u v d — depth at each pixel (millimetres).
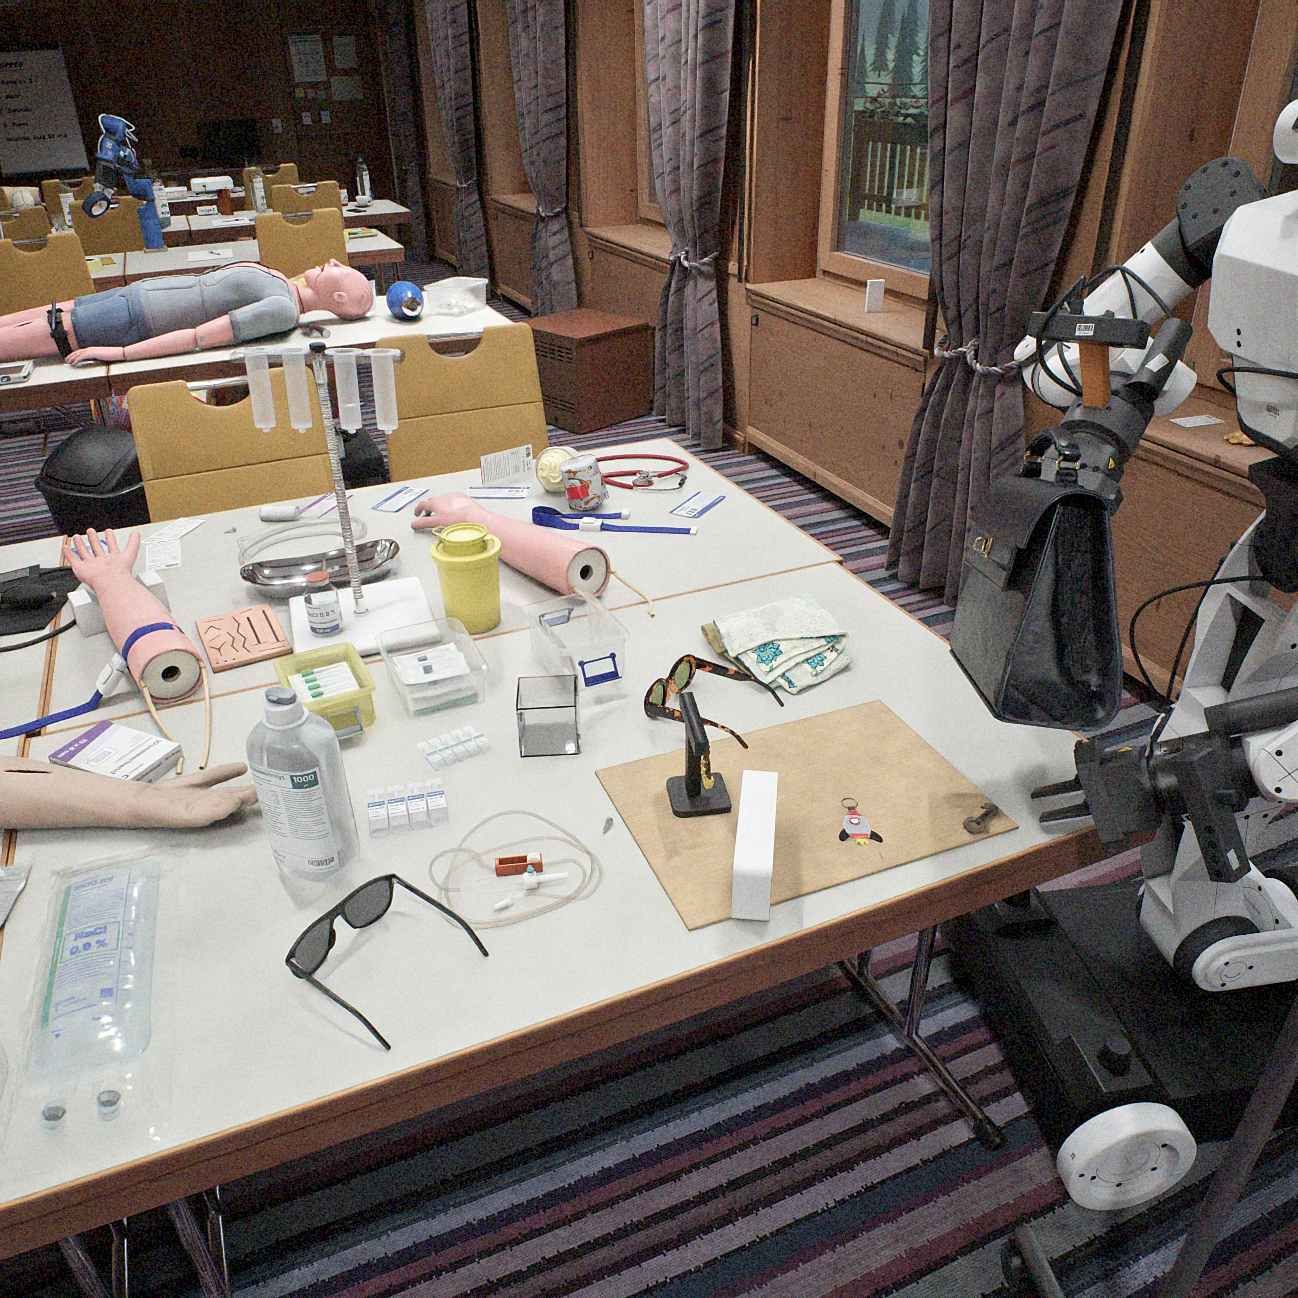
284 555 1908
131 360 3224
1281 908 1622
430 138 8442
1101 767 1102
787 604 1546
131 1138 869
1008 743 1346
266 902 1118
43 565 1896
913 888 1118
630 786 1278
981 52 2527
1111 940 1797
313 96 9722
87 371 3132
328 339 3399
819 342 3800
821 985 1945
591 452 2363
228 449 2251
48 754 1367
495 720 1419
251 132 9547
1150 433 2505
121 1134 872
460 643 1607
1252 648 1340
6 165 8630
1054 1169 1606
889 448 3548
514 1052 972
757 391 4309
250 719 1432
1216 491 2392
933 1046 1818
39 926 1090
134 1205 873
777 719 1407
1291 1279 1439
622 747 1358
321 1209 1575
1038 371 1423
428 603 1686
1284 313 1115
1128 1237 1505
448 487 2190
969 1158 1628
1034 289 2640
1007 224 2575
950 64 2617
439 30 6854
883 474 3614
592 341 4630
